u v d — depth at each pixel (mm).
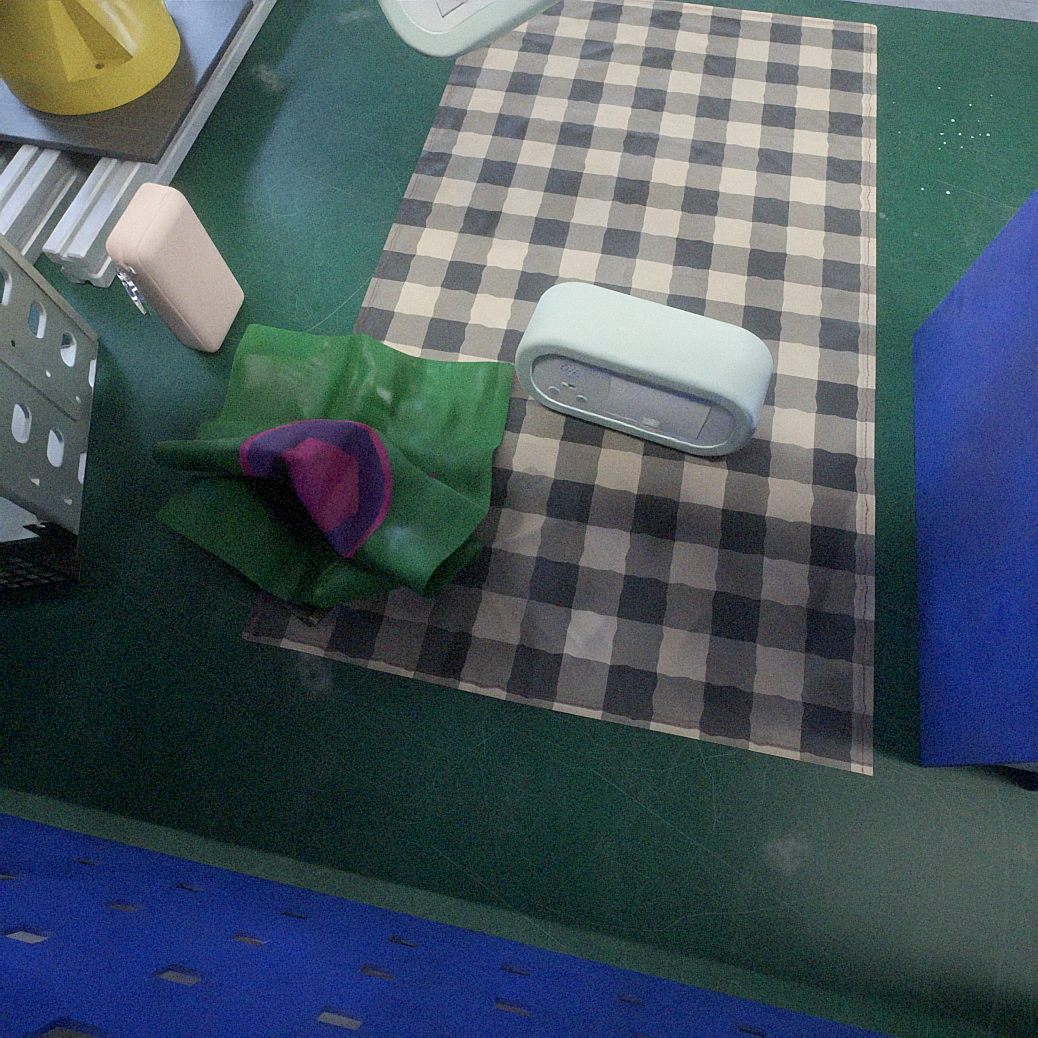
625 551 368
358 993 159
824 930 298
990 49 526
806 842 312
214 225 467
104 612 360
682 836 313
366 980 169
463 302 436
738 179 475
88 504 385
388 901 305
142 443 400
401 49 537
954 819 314
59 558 371
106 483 390
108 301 442
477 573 364
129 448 399
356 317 434
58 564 370
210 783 326
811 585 359
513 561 367
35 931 154
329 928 208
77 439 389
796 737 329
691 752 328
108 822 320
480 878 308
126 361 423
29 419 351
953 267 442
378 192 476
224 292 409
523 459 391
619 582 361
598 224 460
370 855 312
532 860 311
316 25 550
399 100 514
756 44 531
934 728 318
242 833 317
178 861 252
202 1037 120
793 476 384
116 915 175
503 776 325
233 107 513
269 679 345
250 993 144
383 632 352
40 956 139
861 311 428
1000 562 292
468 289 440
